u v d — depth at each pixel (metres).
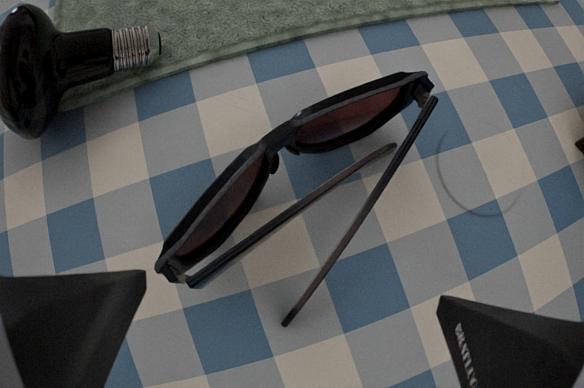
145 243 0.182
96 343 0.065
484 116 0.209
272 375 0.166
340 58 0.216
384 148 0.182
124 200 0.188
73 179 0.190
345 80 0.212
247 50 0.213
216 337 0.171
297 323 0.174
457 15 0.232
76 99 0.201
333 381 0.166
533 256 0.185
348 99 0.159
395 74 0.164
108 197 0.188
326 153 0.199
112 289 0.075
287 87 0.209
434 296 0.179
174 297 0.175
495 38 0.228
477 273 0.182
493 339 0.068
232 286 0.178
